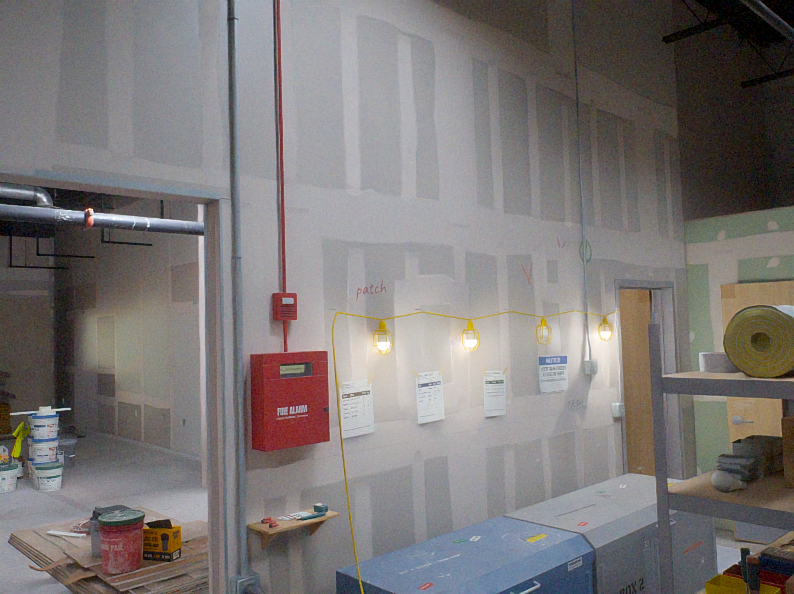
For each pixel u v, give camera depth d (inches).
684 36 238.61
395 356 145.22
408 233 150.04
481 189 168.26
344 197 138.24
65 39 102.95
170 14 114.81
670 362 234.49
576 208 197.26
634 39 227.95
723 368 88.29
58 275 605.22
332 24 138.86
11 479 325.81
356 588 121.35
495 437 166.16
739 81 290.80
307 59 133.97
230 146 121.11
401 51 151.98
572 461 188.12
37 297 573.75
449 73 162.60
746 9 221.99
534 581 126.40
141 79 110.68
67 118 102.46
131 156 108.77
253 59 125.47
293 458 126.12
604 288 205.17
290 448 125.80
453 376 157.23
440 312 155.56
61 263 599.50
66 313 587.44
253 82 125.17
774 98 305.70
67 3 103.47
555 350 185.76
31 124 98.94
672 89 245.55
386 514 140.83
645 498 170.47
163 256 444.49
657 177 233.34
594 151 205.95
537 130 186.18
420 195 153.40
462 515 156.42
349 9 142.22
